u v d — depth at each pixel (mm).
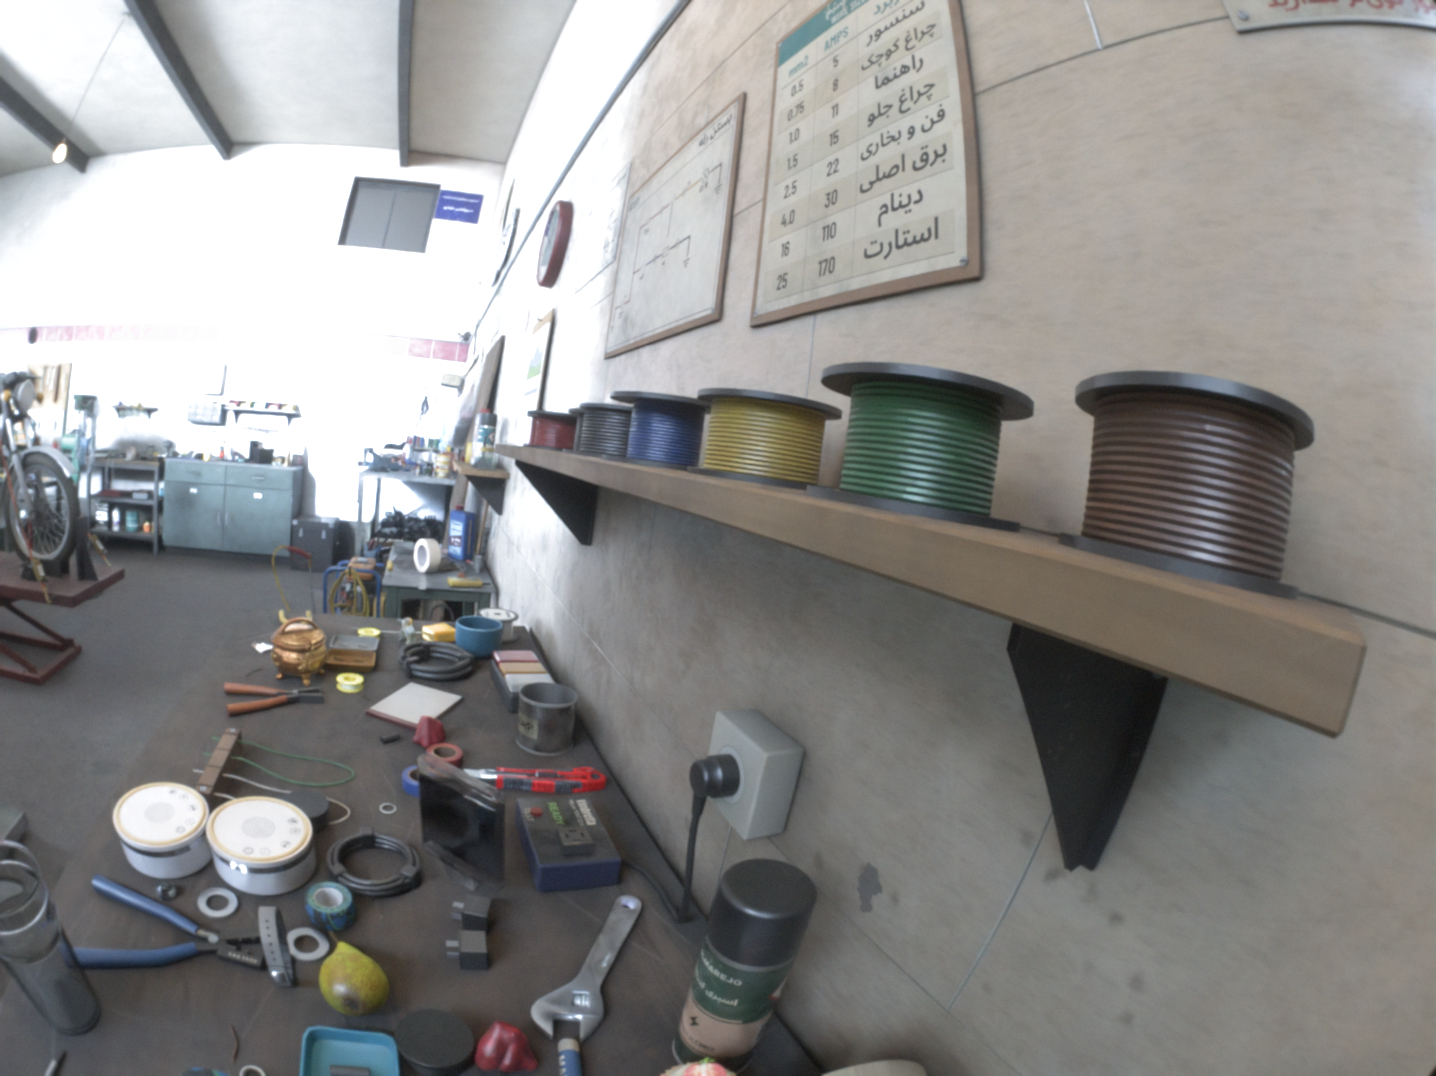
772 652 509
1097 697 173
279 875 426
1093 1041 161
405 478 3915
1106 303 229
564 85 2259
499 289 3268
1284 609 64
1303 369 127
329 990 304
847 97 417
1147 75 165
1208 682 72
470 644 1171
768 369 547
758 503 231
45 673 1709
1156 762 190
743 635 556
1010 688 283
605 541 963
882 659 384
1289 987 74
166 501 4190
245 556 4641
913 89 340
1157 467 128
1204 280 171
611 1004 401
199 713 701
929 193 341
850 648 416
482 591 1995
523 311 2118
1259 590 99
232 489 4450
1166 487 125
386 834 560
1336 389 111
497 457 2371
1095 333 238
